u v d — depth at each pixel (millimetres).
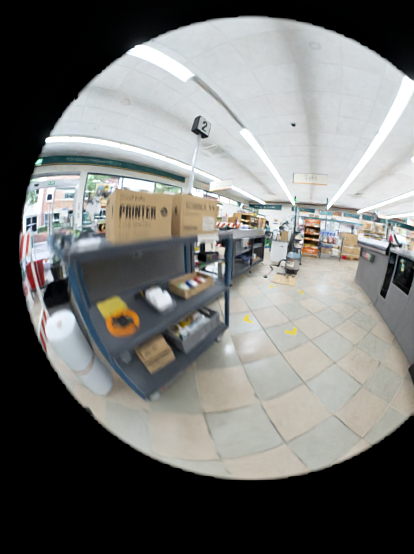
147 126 1708
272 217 12100
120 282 629
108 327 306
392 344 671
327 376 615
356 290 2033
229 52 428
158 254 920
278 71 772
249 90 1228
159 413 250
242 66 713
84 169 1560
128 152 2472
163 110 1395
